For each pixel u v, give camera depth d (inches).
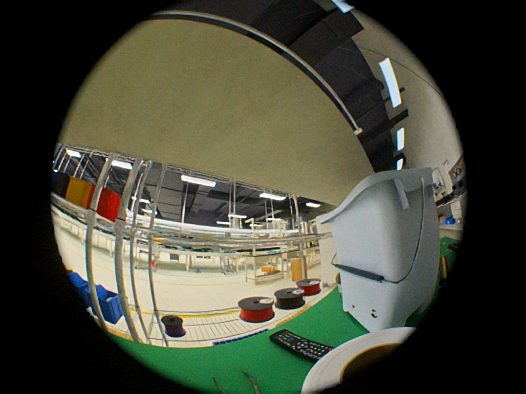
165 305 38.24
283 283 101.46
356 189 6.29
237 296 73.53
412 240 3.40
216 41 2.16
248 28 7.99
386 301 2.95
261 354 4.30
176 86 3.62
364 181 5.49
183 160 8.73
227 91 4.55
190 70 3.12
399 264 3.34
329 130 6.84
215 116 5.79
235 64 3.33
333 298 12.85
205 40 1.99
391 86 31.41
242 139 7.62
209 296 68.19
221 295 73.24
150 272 15.78
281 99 5.13
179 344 13.83
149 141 6.16
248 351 4.72
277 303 22.57
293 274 104.52
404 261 3.20
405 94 38.44
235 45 2.48
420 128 45.26
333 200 20.27
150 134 5.69
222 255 171.39
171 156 8.06
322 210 563.63
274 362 3.17
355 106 118.20
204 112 5.43
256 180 12.56
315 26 29.05
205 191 272.25
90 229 4.06
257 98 5.07
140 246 107.32
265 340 6.42
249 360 3.50
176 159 8.48
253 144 8.10
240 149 8.46
